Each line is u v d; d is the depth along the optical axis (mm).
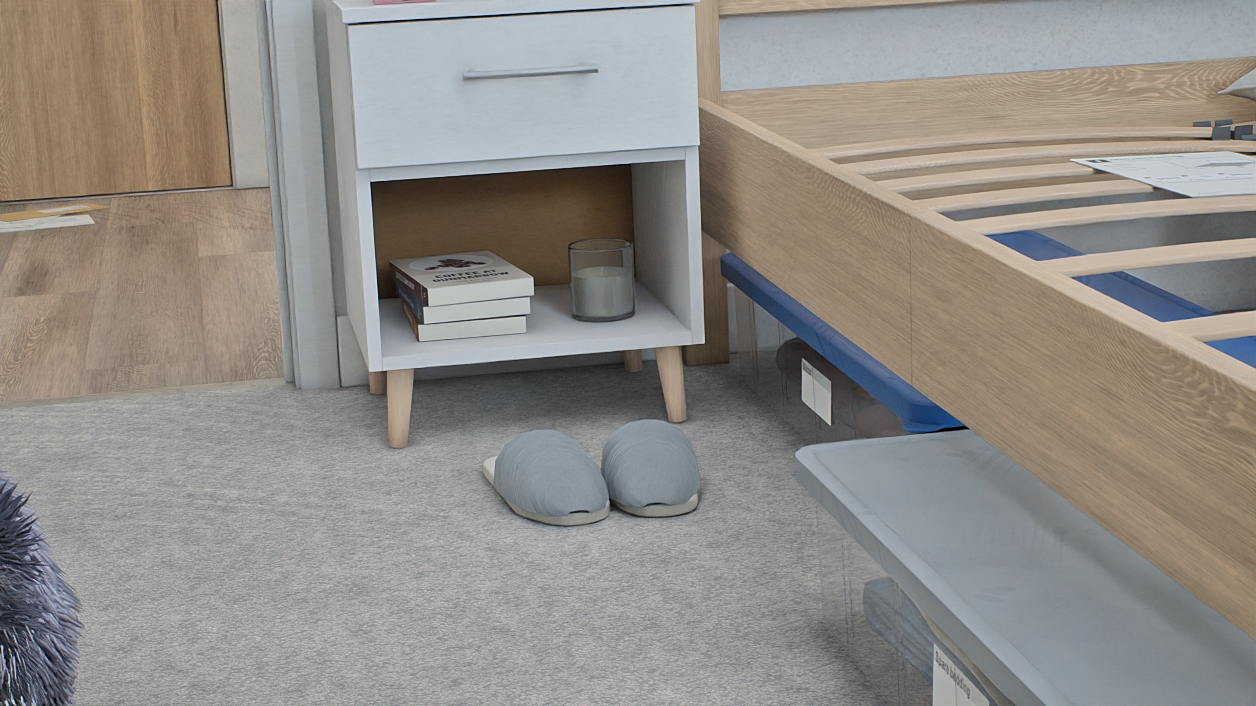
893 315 2105
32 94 4597
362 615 2125
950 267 1932
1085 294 1669
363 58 2542
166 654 2045
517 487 2395
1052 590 1639
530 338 2704
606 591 2162
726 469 2547
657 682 1929
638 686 1922
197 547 2349
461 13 2548
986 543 1749
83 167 4648
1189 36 3132
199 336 3339
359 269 2654
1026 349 1768
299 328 2971
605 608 2116
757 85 3029
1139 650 1517
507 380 2996
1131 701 1432
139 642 2079
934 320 1987
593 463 2440
